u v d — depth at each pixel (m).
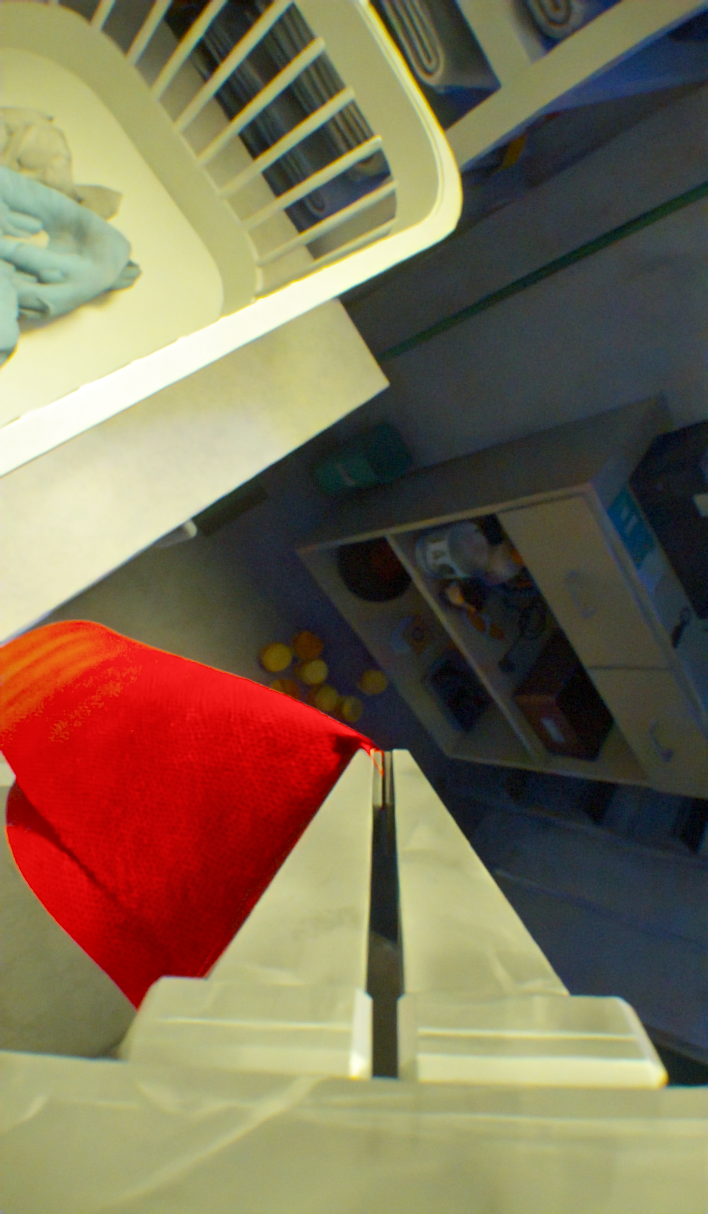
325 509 1.834
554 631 1.796
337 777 0.172
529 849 1.930
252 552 1.659
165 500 0.531
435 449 1.709
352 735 0.170
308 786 0.174
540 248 1.225
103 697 0.251
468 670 1.991
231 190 0.528
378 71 0.423
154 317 0.536
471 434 1.611
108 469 0.502
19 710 0.287
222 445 0.572
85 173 0.509
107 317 0.509
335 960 0.078
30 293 0.430
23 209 0.426
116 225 0.522
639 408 1.267
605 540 1.088
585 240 1.172
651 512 1.149
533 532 1.160
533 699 1.585
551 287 1.263
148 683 0.243
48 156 0.447
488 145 0.522
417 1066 0.059
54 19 0.464
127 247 0.466
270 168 0.700
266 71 0.646
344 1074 0.059
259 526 1.681
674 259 1.112
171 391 0.545
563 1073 0.058
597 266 1.190
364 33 0.411
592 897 1.691
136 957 0.192
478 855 1.708
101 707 0.245
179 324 0.551
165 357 0.286
